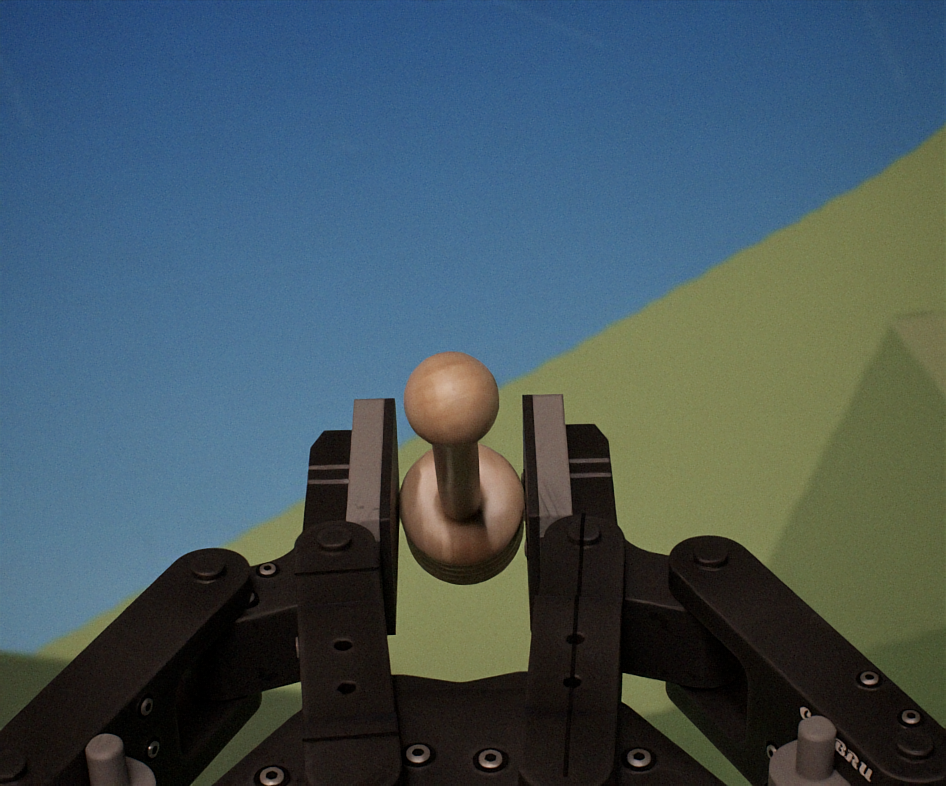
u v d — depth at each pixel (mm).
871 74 677
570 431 365
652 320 614
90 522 567
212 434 586
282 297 616
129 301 613
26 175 641
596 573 324
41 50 673
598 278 623
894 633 554
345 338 607
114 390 594
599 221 637
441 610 554
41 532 565
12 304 611
